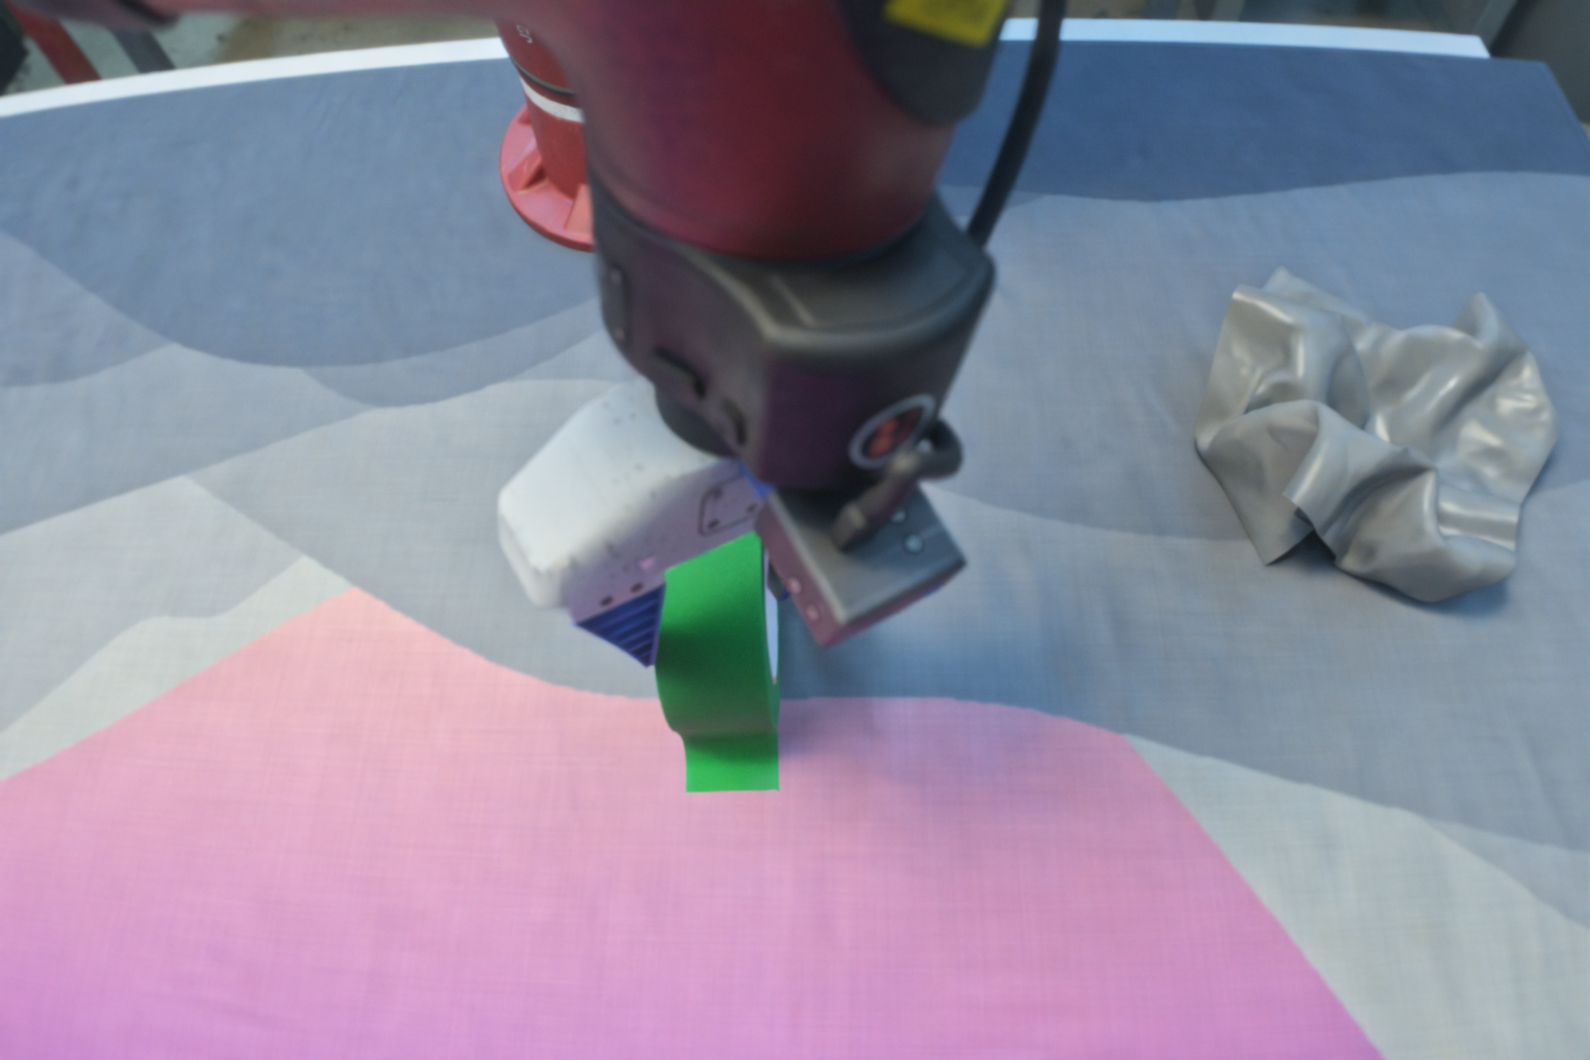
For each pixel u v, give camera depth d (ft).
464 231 2.176
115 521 1.866
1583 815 1.463
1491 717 1.551
